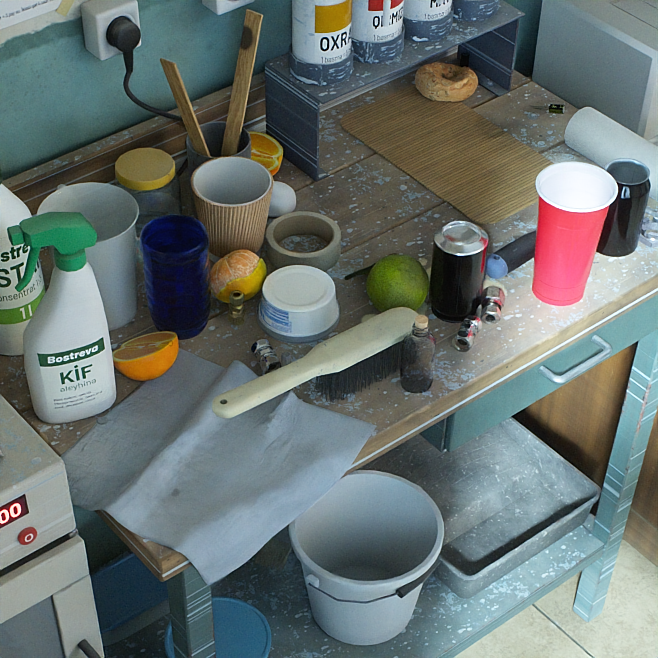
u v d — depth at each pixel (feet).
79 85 5.970
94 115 6.119
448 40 6.445
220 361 5.668
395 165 6.533
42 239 4.823
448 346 5.744
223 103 6.374
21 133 5.932
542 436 9.054
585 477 7.917
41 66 5.791
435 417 5.600
